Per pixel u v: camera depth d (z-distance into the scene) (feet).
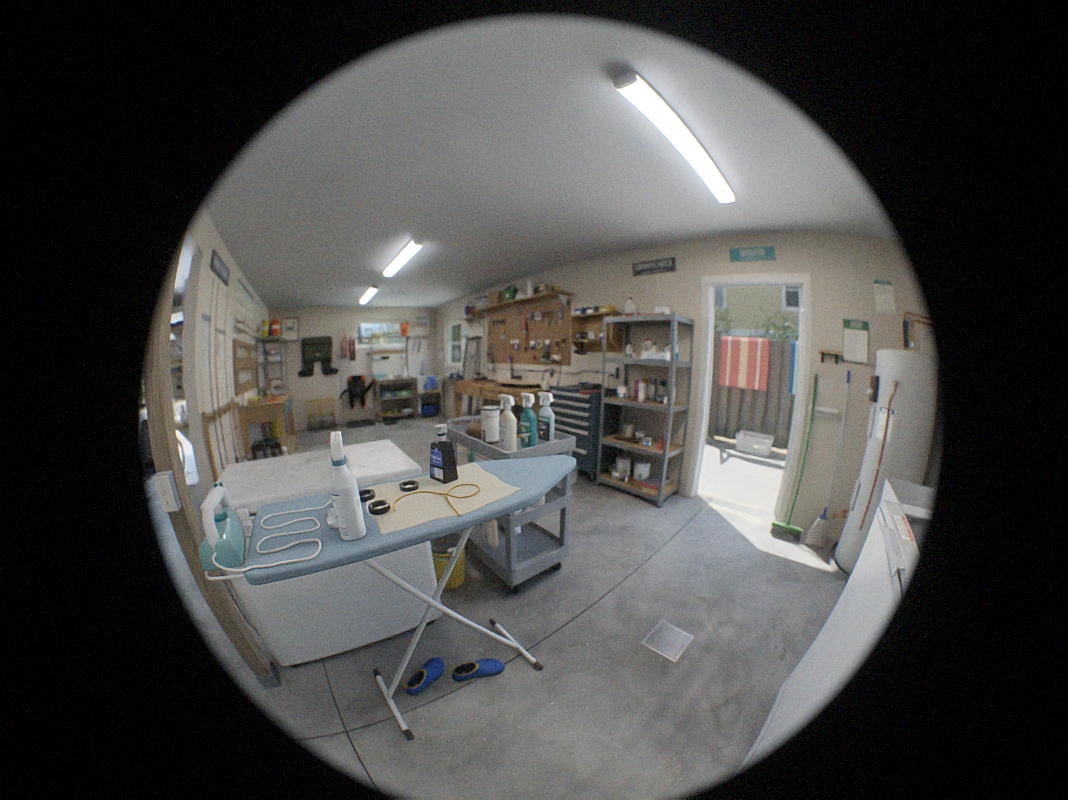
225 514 1.497
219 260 4.546
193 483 4.258
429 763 1.871
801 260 5.501
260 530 1.747
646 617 4.425
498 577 5.573
